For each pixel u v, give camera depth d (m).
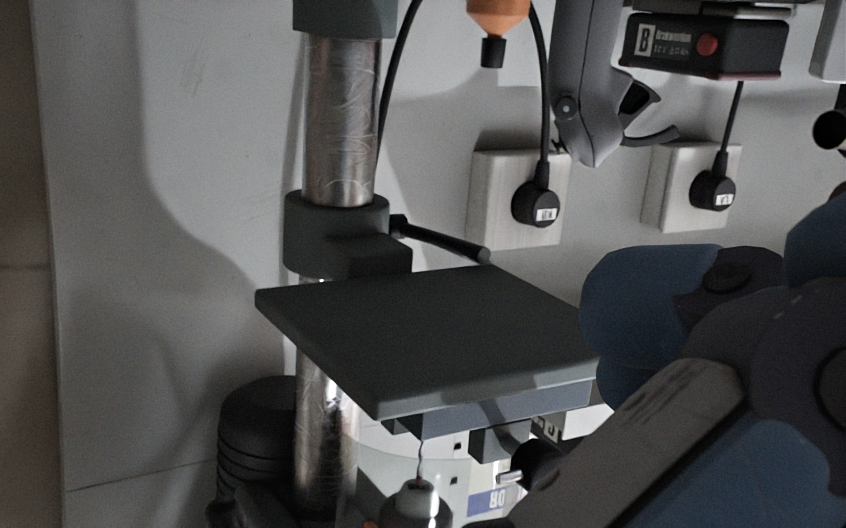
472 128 0.757
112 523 0.706
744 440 0.059
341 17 0.501
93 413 0.669
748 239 0.984
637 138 0.595
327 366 0.406
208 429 0.722
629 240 0.895
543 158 0.740
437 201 0.763
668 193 0.854
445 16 0.710
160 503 0.722
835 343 0.060
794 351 0.060
